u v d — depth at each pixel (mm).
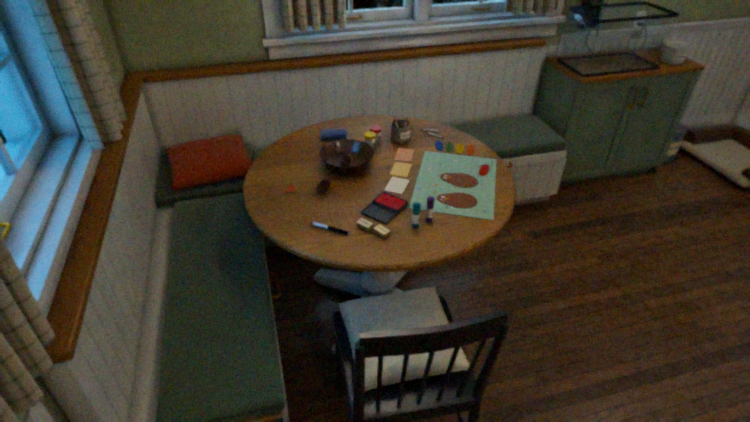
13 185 1312
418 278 2544
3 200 1250
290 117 2734
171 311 1757
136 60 2414
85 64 1368
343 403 1977
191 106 2550
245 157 2438
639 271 2597
